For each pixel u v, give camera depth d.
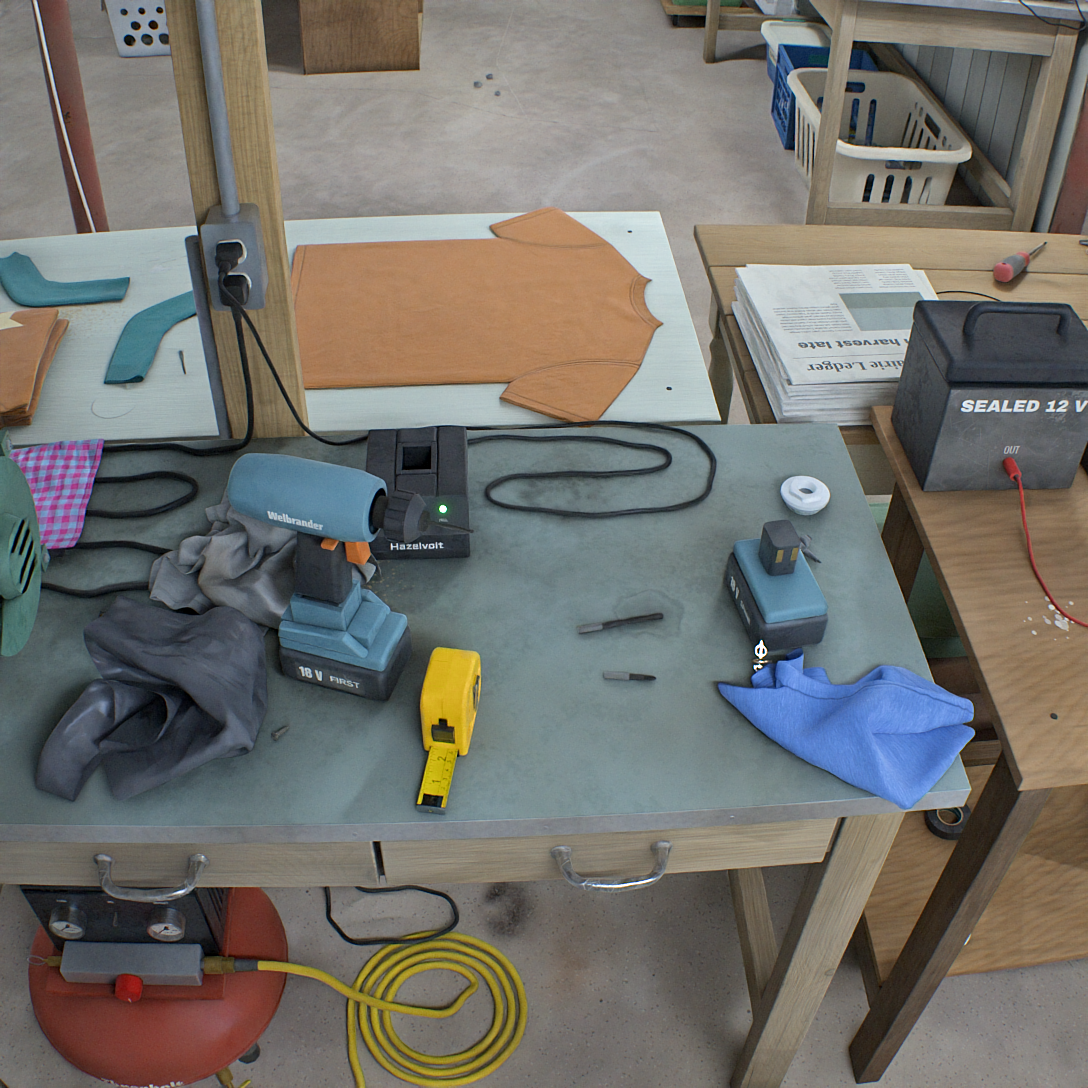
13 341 1.628
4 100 4.427
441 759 1.079
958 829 1.758
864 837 1.173
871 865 1.213
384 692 1.123
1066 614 1.227
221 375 1.373
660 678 1.166
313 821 1.038
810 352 1.586
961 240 1.997
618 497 1.359
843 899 1.258
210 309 1.311
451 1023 1.771
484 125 4.123
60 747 1.058
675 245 3.504
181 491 1.357
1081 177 3.095
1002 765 1.211
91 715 1.077
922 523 1.336
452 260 1.847
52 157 3.992
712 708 1.139
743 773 1.083
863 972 1.674
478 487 1.368
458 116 4.182
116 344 1.685
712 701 1.145
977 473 1.359
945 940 1.375
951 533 1.324
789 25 4.433
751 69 4.603
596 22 4.972
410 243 1.885
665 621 1.221
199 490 1.359
